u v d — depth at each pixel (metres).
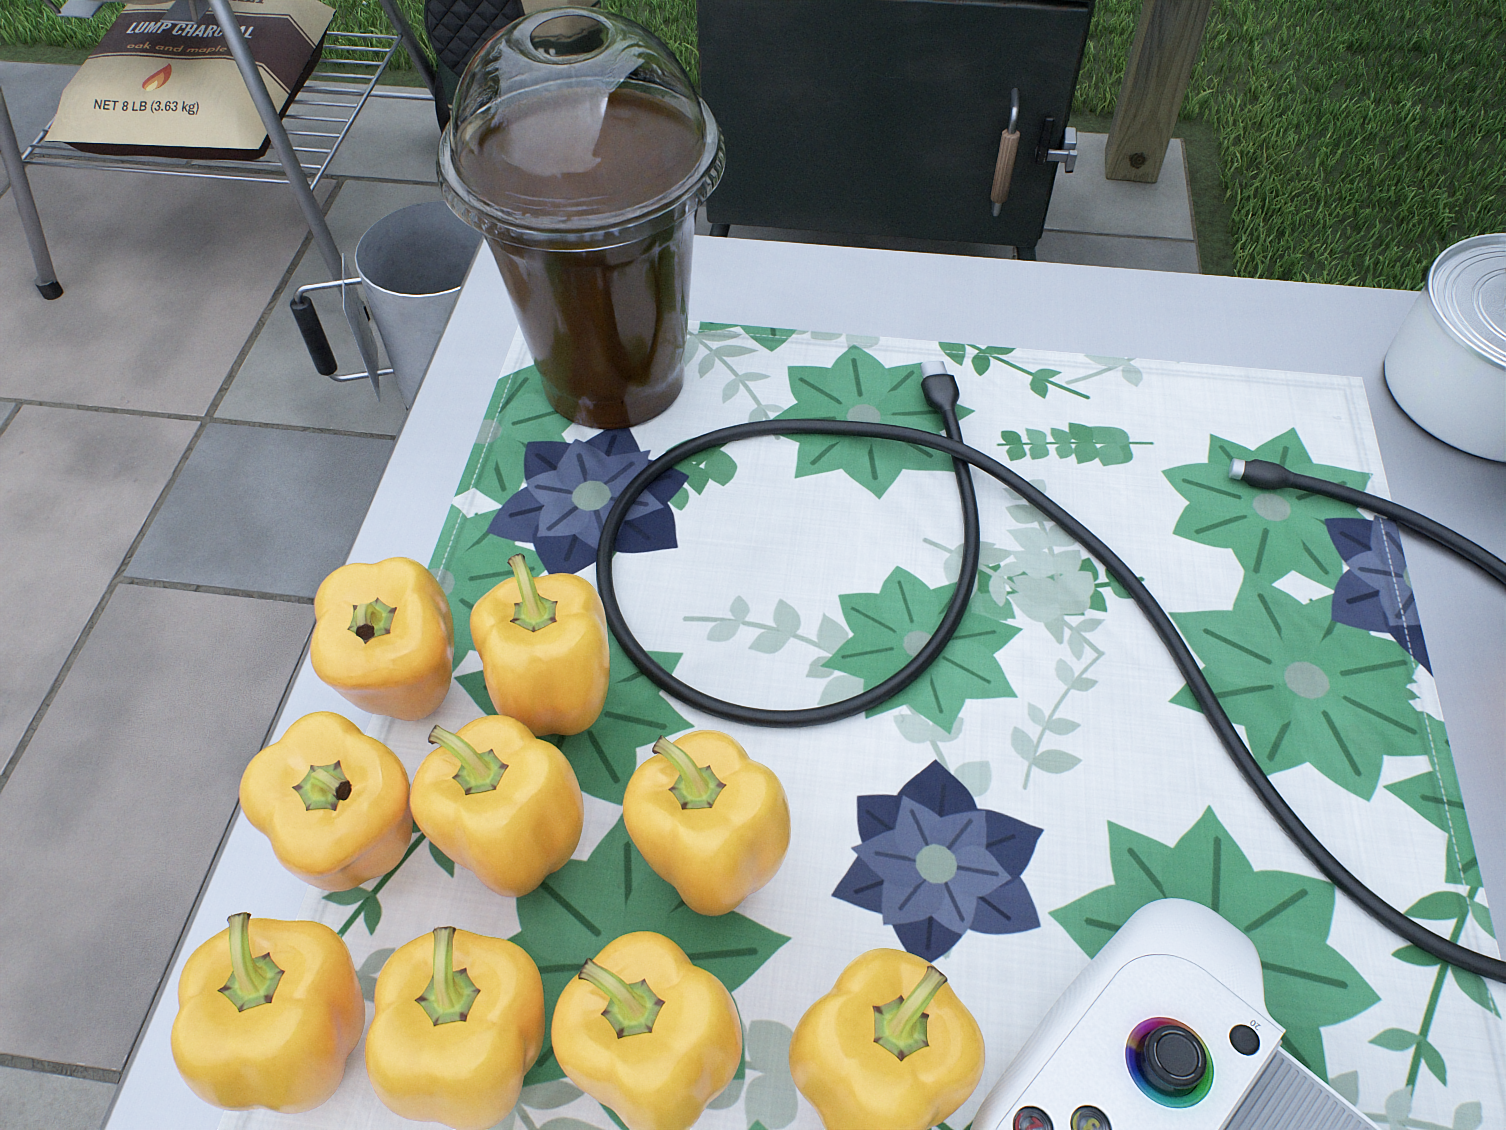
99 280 1.922
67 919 1.283
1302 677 0.403
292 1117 0.325
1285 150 2.072
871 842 0.370
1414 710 0.395
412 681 0.357
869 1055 0.278
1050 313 0.515
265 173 2.091
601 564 0.429
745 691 0.403
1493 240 0.472
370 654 0.351
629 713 0.399
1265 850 0.366
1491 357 0.430
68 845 1.334
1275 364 0.494
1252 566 0.431
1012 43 1.388
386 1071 0.276
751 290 0.528
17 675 1.471
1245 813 0.374
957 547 0.439
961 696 0.401
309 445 1.695
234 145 1.676
